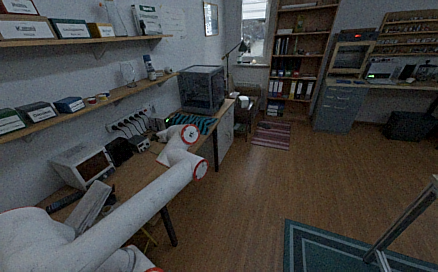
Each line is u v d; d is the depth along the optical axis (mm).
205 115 1972
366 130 2962
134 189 1082
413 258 1369
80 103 985
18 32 733
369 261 1325
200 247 1478
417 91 2678
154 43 1556
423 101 2713
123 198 1027
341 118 2671
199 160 552
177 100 2152
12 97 874
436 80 2342
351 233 1533
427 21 2296
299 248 1438
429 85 2187
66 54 1037
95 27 991
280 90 3089
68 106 917
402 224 1060
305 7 2397
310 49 2858
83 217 857
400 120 2523
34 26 773
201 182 2109
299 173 2167
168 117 1626
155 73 1489
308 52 2889
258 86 3518
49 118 887
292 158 2418
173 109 2106
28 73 909
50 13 952
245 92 3404
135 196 435
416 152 2429
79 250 331
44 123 844
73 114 940
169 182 483
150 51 1616
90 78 1174
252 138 2886
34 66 925
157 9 1489
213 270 1335
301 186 1991
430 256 1381
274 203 1814
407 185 1958
